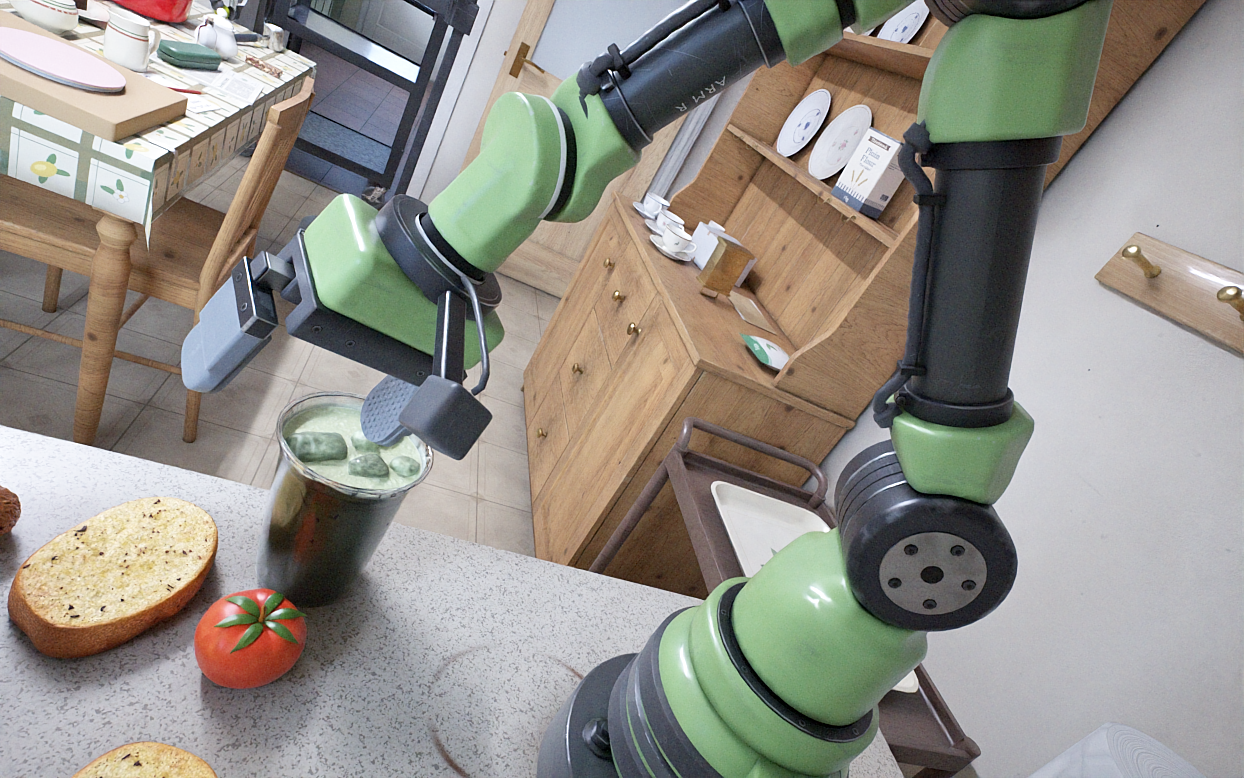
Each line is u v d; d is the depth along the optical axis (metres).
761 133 2.281
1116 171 1.187
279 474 0.405
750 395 1.446
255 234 1.759
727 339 1.556
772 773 0.342
